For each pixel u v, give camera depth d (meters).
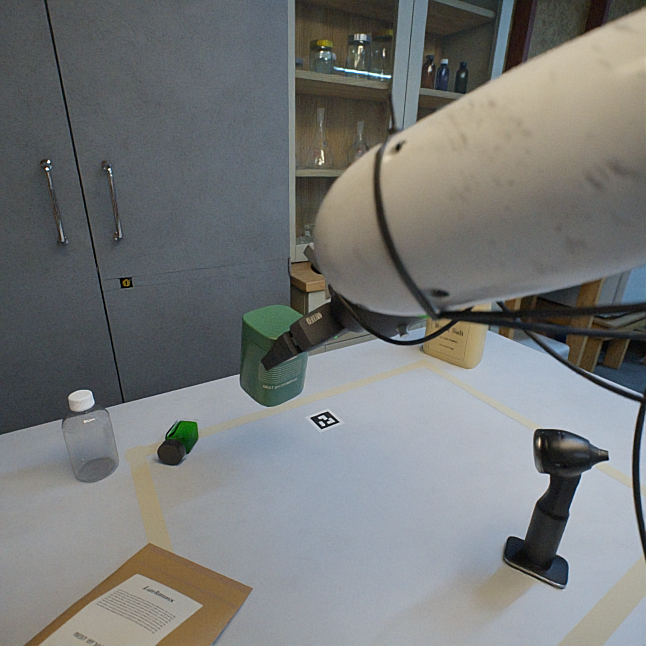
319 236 0.226
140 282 0.907
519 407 0.809
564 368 0.967
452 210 0.174
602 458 0.408
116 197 0.794
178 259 0.934
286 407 0.788
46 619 0.423
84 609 0.382
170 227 0.901
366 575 0.476
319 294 1.139
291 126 1.128
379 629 0.422
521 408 0.806
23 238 0.769
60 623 0.366
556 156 0.147
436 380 0.899
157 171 0.851
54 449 0.662
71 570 0.472
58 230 0.760
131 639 0.356
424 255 0.190
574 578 0.479
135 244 0.875
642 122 0.132
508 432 0.733
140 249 0.884
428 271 0.195
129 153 0.813
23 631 0.412
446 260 0.186
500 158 0.158
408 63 1.258
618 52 0.138
